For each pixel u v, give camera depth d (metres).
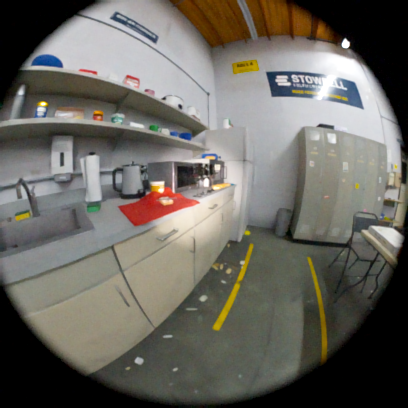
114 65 0.520
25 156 0.224
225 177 1.467
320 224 1.174
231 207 1.471
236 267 1.195
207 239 0.936
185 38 1.025
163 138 0.934
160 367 0.201
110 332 0.215
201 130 1.541
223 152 1.587
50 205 0.402
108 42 0.344
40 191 0.345
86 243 0.223
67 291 0.149
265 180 1.992
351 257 0.644
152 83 0.902
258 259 1.276
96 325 0.181
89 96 0.466
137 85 0.668
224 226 1.308
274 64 1.267
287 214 1.624
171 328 0.521
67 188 0.511
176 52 1.003
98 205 0.460
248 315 0.593
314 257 1.014
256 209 2.162
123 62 0.567
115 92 0.532
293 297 0.619
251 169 1.811
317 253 1.061
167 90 1.091
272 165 1.875
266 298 0.714
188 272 0.735
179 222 0.600
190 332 0.497
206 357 0.295
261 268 1.113
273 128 1.724
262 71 1.469
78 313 0.147
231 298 0.794
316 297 0.493
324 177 1.085
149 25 0.492
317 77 0.864
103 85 0.422
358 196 0.729
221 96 2.094
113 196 0.769
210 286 0.958
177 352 0.330
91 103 0.519
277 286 0.810
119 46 0.444
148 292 0.431
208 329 0.520
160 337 0.433
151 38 0.626
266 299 0.703
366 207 0.620
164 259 0.522
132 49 0.556
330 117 1.021
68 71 0.188
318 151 1.079
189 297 0.832
